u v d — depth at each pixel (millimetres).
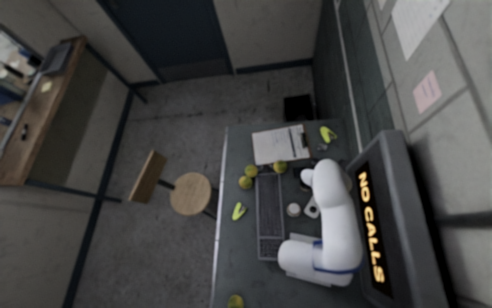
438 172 446
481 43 346
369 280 582
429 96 467
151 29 1899
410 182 446
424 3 477
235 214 1020
